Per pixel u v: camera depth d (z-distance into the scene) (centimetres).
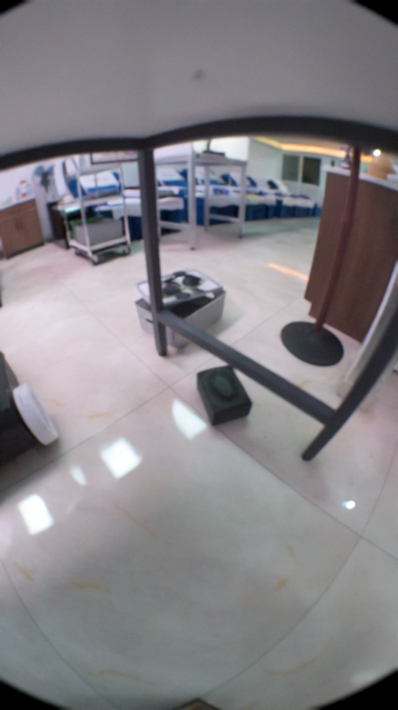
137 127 33.0
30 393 56.7
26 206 229.1
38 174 241.8
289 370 87.6
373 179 58.2
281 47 6.0
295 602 27.6
